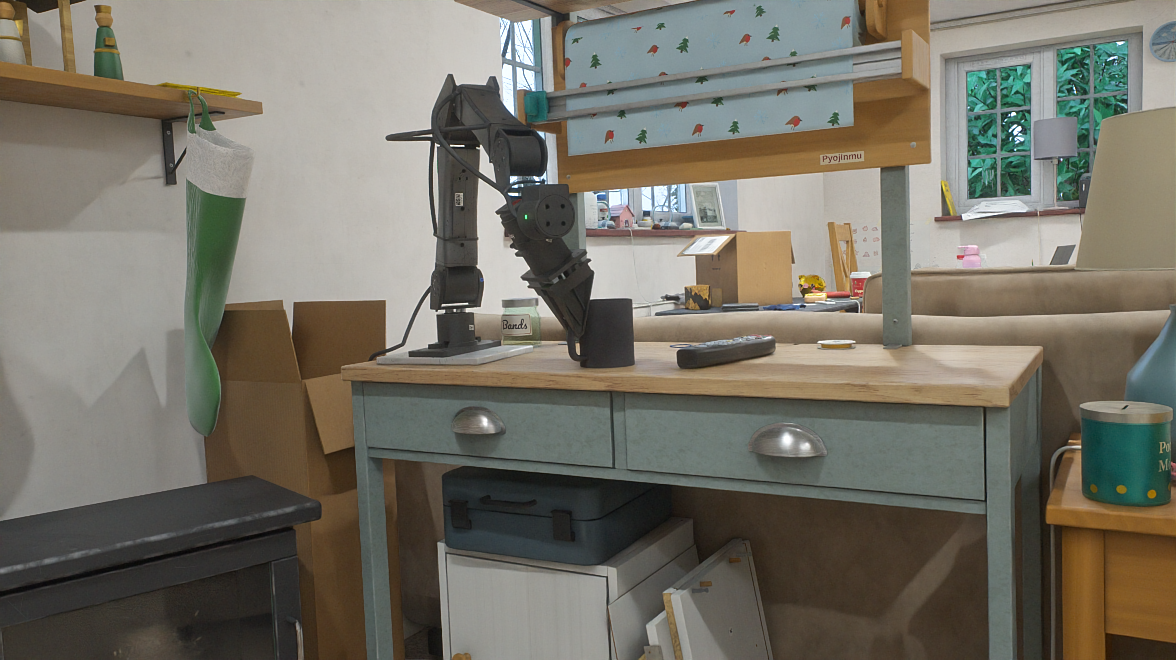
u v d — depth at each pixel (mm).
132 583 1282
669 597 1448
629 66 1581
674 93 1544
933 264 5210
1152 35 4595
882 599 1628
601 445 1352
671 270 3683
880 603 1631
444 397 1489
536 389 1400
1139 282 1523
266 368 1686
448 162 1507
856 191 5384
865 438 1163
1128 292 1528
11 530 1350
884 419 1149
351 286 2177
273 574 1407
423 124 2397
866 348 1502
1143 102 4663
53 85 1409
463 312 1602
